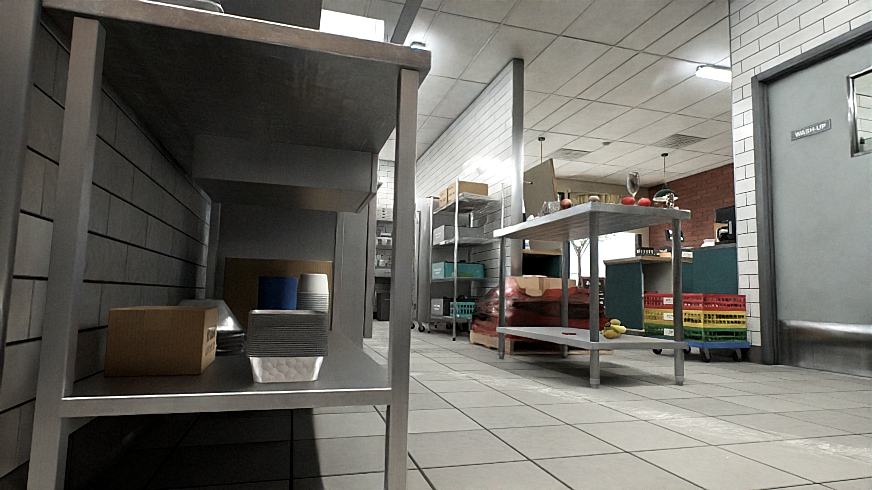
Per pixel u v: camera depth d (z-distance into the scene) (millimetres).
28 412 811
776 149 3511
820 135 3218
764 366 3330
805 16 3278
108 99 1077
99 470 1109
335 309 2257
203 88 1064
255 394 823
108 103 1078
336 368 1110
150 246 1445
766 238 3486
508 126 5072
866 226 2932
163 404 782
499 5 4146
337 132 1331
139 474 1106
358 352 1431
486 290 5425
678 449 1394
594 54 4931
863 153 2964
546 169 5152
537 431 1547
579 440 1459
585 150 8089
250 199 1665
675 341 2498
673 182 9907
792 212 3374
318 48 887
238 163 1397
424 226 5818
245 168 1401
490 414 1759
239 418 1618
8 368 746
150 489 1027
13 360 759
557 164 8966
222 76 1003
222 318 1304
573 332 3014
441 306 5209
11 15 750
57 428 739
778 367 3294
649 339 2598
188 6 886
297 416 1662
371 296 2388
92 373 1068
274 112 1195
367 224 2424
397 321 902
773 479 1173
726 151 7956
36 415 733
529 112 6489
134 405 771
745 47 3714
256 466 1175
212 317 1106
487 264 5433
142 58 933
